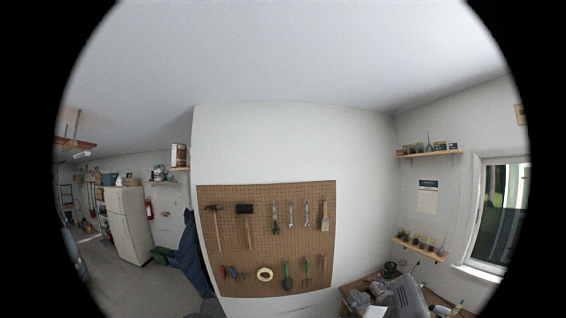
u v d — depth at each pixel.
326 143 1.031
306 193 0.970
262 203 0.918
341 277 1.035
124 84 0.346
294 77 0.700
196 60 0.446
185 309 1.029
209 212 0.851
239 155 0.923
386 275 0.927
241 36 0.379
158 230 2.194
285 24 0.345
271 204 0.928
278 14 0.298
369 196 1.090
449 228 0.579
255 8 0.262
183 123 1.174
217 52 0.436
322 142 1.026
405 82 0.608
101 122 0.502
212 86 0.689
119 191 1.393
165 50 0.312
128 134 1.026
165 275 1.589
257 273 0.842
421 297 0.179
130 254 1.337
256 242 0.900
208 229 0.844
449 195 0.629
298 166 0.990
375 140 1.116
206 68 0.521
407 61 0.431
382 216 1.117
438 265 0.570
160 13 0.141
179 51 0.354
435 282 0.523
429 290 0.531
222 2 0.209
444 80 0.439
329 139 1.036
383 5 0.196
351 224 1.055
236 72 0.606
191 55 0.404
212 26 0.295
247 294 0.864
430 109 0.756
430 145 0.768
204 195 0.850
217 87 0.711
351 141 1.070
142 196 2.060
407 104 0.887
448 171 0.650
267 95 0.894
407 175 1.074
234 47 0.431
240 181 0.920
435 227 0.714
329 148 1.034
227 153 0.909
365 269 1.084
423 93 0.663
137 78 0.371
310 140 1.010
